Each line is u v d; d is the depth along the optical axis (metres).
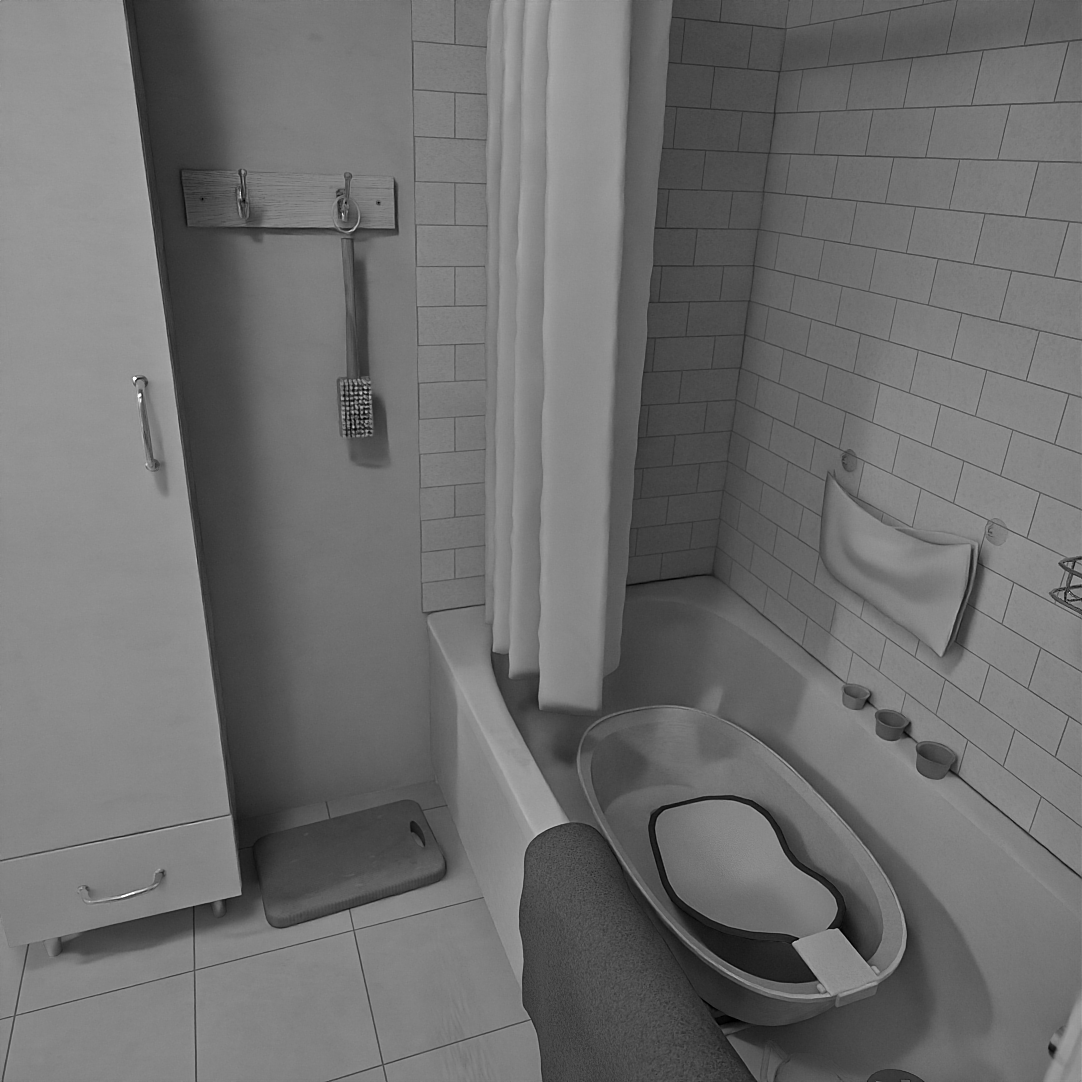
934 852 1.499
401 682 2.040
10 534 1.293
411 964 1.692
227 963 1.678
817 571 1.826
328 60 1.490
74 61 1.098
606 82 1.205
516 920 1.553
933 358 1.472
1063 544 1.281
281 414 1.699
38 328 1.201
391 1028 1.568
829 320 1.707
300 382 1.688
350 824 1.983
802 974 1.462
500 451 1.598
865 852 1.514
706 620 2.060
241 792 2.008
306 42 1.469
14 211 1.138
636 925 1.164
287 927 1.760
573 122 1.218
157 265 1.221
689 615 2.083
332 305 1.652
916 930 1.535
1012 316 1.320
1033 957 1.322
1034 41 1.238
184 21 1.400
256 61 1.455
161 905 1.646
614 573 1.619
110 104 1.129
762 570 2.015
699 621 2.072
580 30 1.176
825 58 1.638
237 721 1.932
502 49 1.335
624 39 1.187
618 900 1.198
